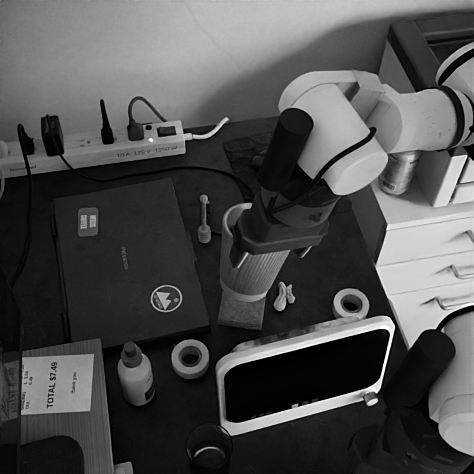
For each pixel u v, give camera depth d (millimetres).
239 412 898
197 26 1379
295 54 1488
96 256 1100
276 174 708
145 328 1023
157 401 976
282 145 672
